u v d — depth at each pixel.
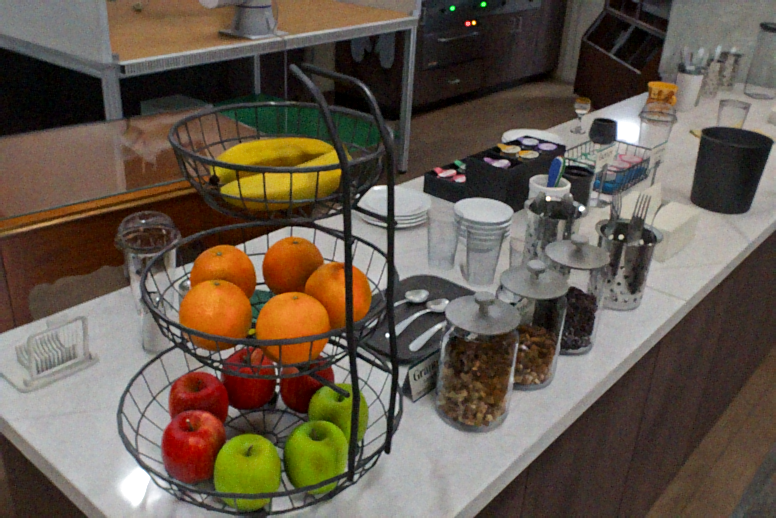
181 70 4.693
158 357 0.977
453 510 0.890
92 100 4.308
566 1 6.552
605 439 1.417
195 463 0.849
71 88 4.190
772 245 2.060
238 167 0.648
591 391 1.127
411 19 3.948
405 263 1.463
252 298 1.260
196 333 0.712
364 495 0.904
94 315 1.236
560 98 6.248
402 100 4.234
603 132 2.194
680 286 1.436
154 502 0.877
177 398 0.919
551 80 6.831
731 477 2.228
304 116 4.558
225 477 0.815
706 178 1.772
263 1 3.217
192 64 2.938
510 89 6.441
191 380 0.946
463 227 1.484
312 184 0.715
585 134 2.316
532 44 6.351
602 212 1.577
